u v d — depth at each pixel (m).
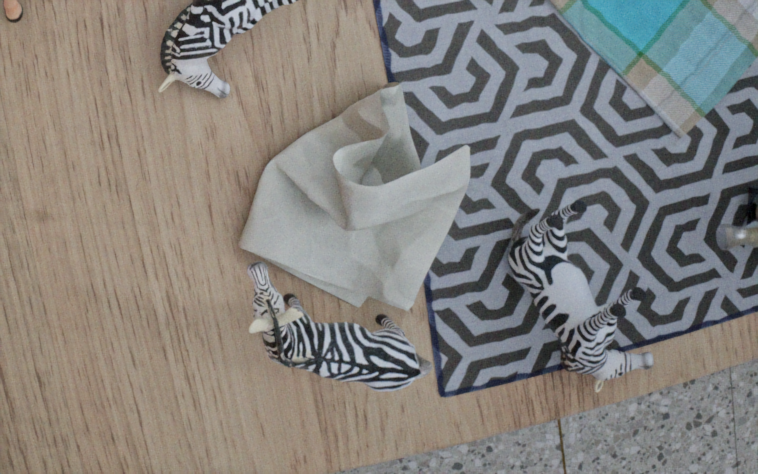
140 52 0.529
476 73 0.528
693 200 0.525
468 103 0.527
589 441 1.248
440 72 0.528
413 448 0.521
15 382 0.523
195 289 0.525
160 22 0.530
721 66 0.524
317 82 0.528
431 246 0.503
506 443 1.248
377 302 0.524
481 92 0.527
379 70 0.529
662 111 0.524
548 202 0.525
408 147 0.499
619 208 0.525
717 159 0.525
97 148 0.527
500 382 0.521
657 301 0.523
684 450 1.247
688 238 0.524
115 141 0.527
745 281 0.523
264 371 0.523
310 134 0.521
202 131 0.528
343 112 0.507
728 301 0.522
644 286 0.523
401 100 0.486
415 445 0.521
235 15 0.482
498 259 0.524
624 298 0.450
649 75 0.523
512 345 0.522
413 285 0.493
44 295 0.524
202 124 0.528
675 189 0.525
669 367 0.522
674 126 0.524
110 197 0.526
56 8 0.530
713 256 0.523
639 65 0.523
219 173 0.527
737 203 0.524
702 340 0.523
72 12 0.530
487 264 0.524
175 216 0.526
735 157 0.526
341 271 0.517
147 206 0.526
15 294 0.525
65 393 0.522
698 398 1.249
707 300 0.522
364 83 0.528
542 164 0.526
